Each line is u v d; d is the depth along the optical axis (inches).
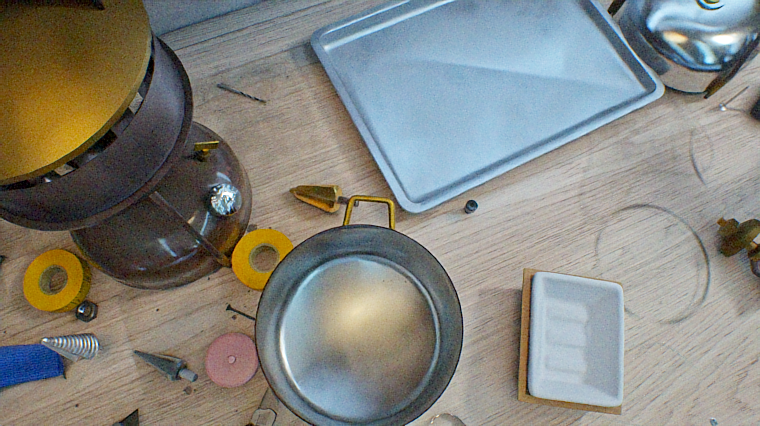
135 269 17.48
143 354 18.44
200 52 23.10
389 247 18.30
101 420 17.89
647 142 22.42
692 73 21.80
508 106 22.57
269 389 18.13
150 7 21.72
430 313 19.46
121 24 10.77
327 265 19.86
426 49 23.40
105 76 10.32
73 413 17.92
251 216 20.62
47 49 9.91
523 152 21.71
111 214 12.54
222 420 18.08
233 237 19.04
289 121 22.10
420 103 22.46
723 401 18.86
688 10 21.49
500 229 20.82
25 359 17.76
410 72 22.97
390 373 18.74
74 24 10.28
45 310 18.42
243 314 19.10
